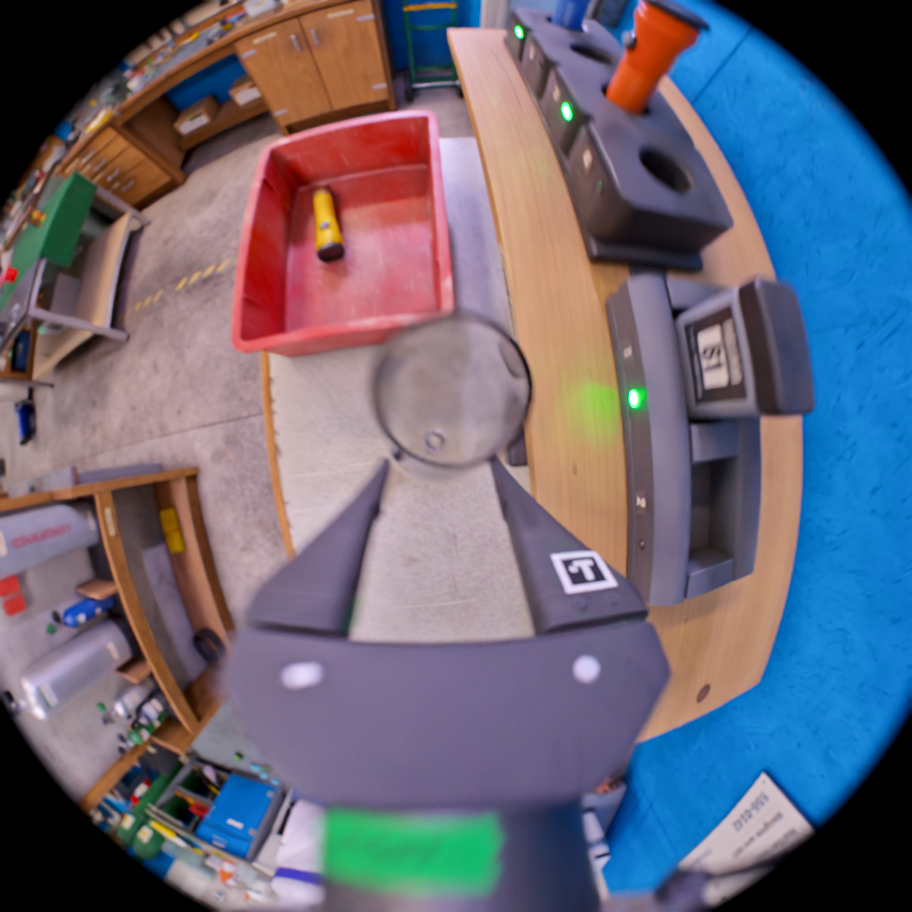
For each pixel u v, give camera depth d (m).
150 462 1.337
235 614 1.402
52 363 1.038
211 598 1.273
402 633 0.464
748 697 0.234
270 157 0.308
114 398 1.303
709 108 0.155
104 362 1.282
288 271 0.418
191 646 1.228
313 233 0.416
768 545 0.208
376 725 0.051
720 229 0.135
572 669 0.063
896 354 0.083
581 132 0.135
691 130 0.179
